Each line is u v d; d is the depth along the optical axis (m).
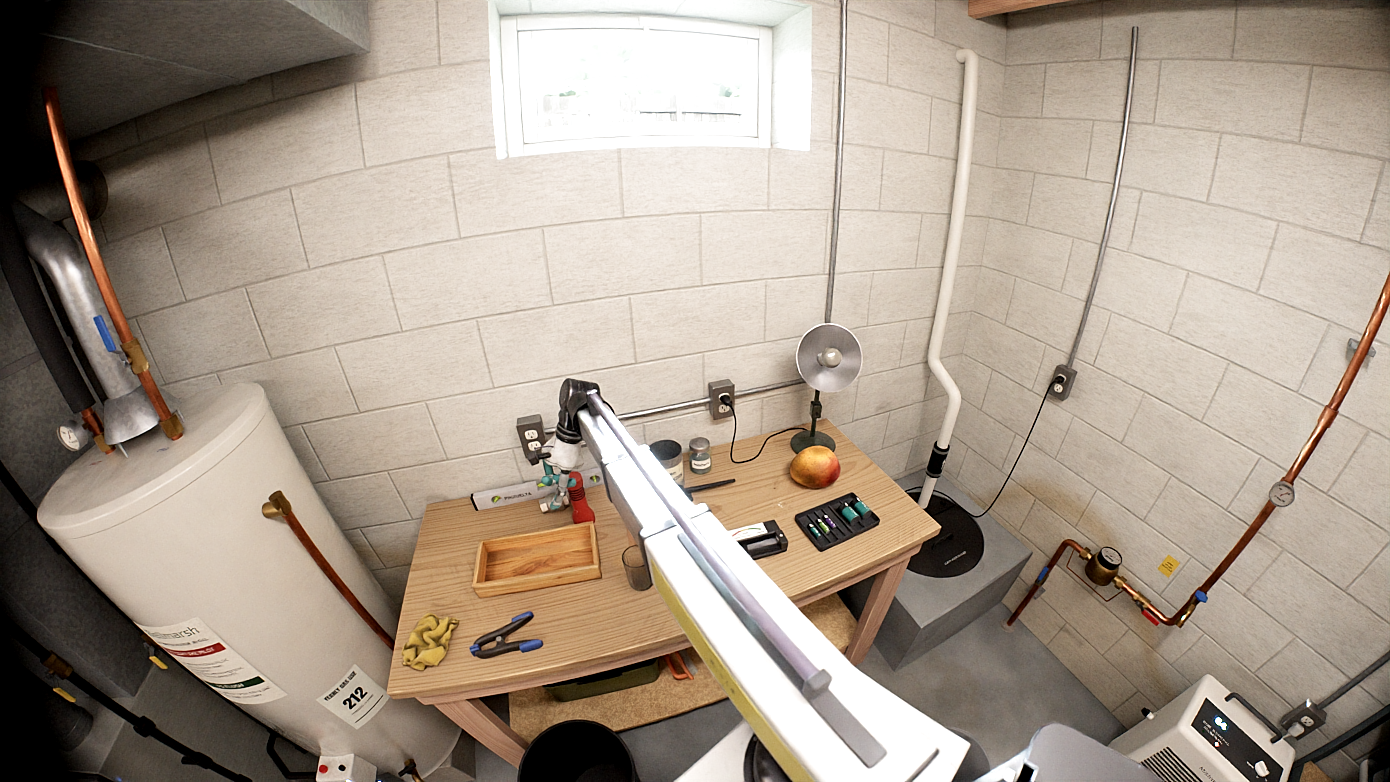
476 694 0.694
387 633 0.808
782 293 1.266
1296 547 0.563
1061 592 1.332
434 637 0.690
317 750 0.585
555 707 1.134
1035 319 1.372
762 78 1.174
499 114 0.862
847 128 1.107
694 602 0.386
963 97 1.150
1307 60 0.387
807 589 0.897
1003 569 1.409
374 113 0.662
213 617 0.400
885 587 1.169
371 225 0.759
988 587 1.384
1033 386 1.423
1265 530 0.650
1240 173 0.627
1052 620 1.366
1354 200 0.388
